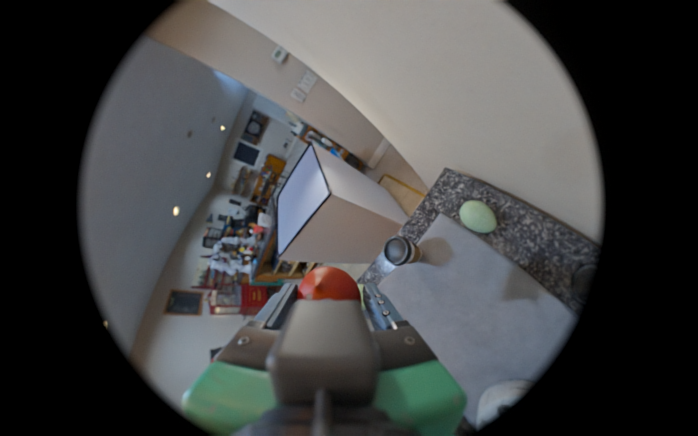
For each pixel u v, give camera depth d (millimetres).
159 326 1158
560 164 94
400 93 222
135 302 953
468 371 160
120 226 732
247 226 3689
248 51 708
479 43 72
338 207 626
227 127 3686
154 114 800
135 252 994
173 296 1612
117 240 702
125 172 688
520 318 141
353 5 97
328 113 1237
